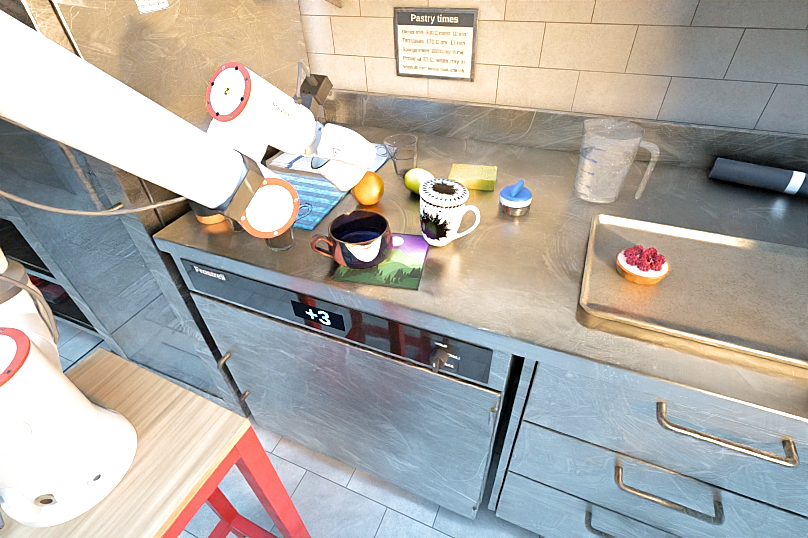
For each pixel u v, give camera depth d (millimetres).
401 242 822
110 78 375
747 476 649
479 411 792
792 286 684
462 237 832
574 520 959
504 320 654
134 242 945
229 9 952
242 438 592
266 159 1182
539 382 711
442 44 1088
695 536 804
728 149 964
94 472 514
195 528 1258
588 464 801
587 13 932
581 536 993
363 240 821
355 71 1241
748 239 758
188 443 569
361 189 898
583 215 876
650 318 642
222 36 952
